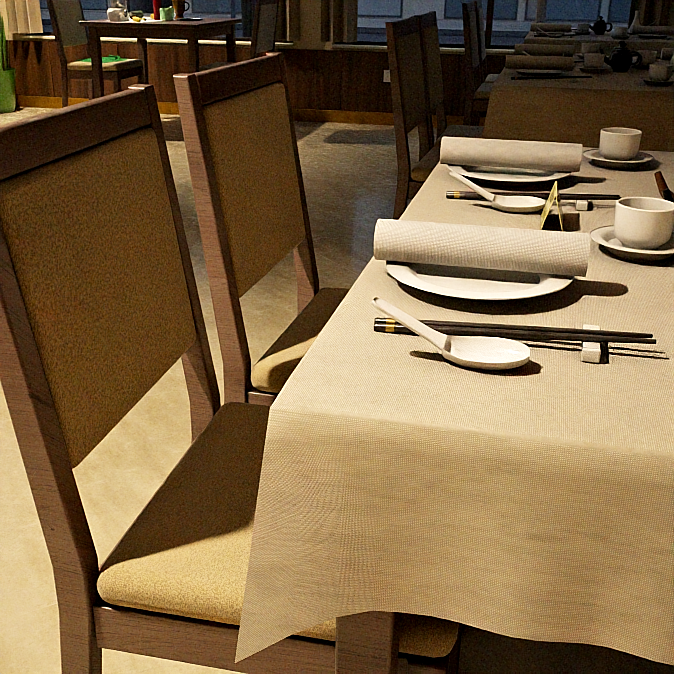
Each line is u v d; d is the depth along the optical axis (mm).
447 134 3526
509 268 908
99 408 977
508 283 913
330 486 674
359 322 826
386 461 657
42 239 881
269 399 1446
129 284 1058
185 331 1212
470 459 641
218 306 1398
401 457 654
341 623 789
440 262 922
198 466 1137
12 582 1621
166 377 2447
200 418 1316
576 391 694
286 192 1636
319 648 910
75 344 934
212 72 1348
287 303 3006
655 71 2639
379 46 6390
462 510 657
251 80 1499
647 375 723
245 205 1444
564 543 643
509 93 2630
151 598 927
